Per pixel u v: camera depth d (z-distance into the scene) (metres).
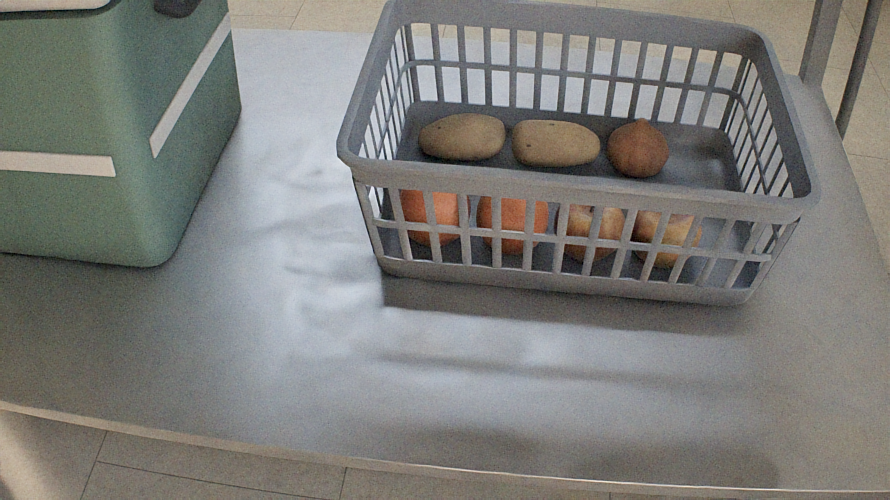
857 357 0.845
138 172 0.860
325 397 0.823
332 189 1.039
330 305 0.907
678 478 0.752
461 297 0.914
